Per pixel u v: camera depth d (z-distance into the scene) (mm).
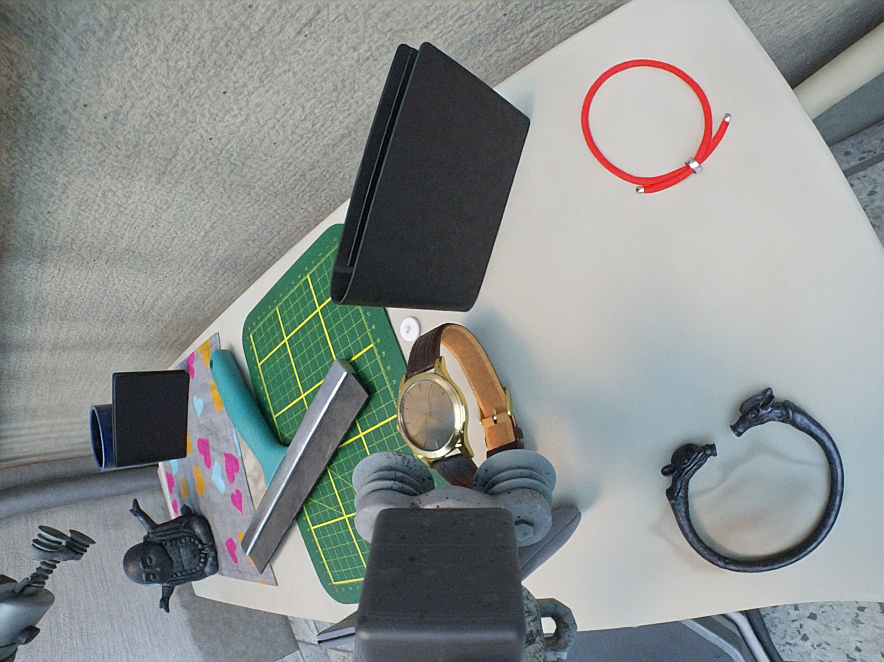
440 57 175
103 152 242
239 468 427
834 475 149
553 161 234
